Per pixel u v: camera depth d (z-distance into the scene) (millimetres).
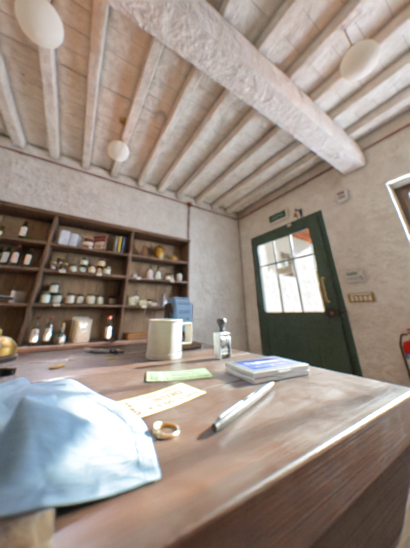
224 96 1728
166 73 1635
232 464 129
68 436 134
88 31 1392
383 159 2030
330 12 1303
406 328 1672
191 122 2056
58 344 1712
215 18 1192
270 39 1354
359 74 1177
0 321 1739
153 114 1973
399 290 1752
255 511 108
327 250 2329
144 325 2351
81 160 2563
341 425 175
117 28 1376
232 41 1225
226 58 1262
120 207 2659
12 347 415
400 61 1531
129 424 172
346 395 238
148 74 1560
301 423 178
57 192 2309
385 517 171
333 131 1837
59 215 1999
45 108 1814
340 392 248
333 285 2203
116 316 2226
